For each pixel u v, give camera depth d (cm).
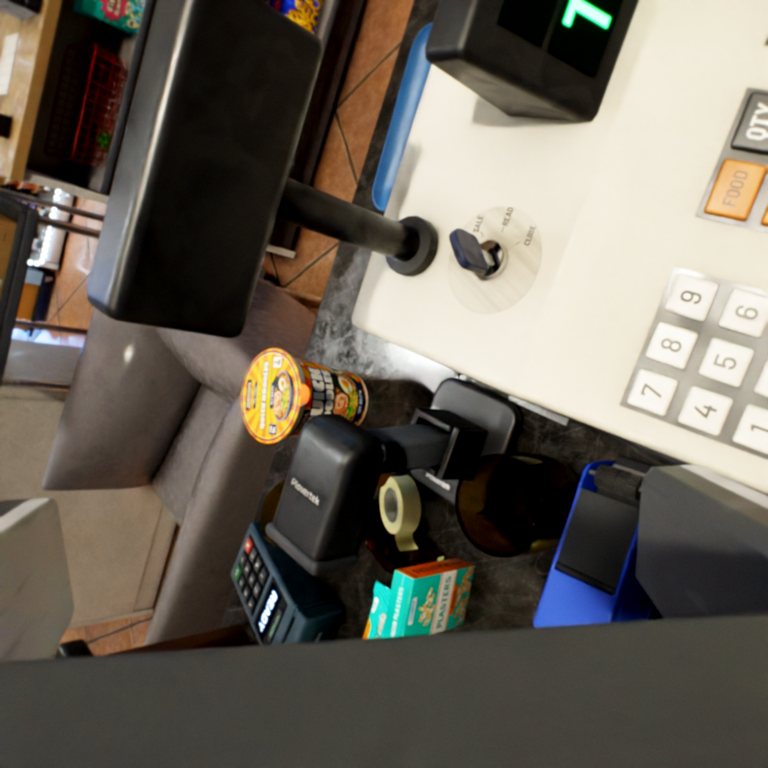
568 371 33.4
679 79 30.9
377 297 42.0
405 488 60.2
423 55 67.3
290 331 132.6
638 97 31.6
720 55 30.1
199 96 26.2
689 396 30.4
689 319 30.7
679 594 8.7
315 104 199.2
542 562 53.6
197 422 158.9
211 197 28.0
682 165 30.8
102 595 238.9
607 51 31.8
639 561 9.9
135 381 153.8
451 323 37.6
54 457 161.7
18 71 152.5
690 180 30.7
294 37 28.1
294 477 47.7
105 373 153.0
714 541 7.8
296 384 60.8
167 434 166.7
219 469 110.6
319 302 195.2
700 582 8.2
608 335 32.5
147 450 166.7
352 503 46.0
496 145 36.6
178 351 130.2
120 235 26.7
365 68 202.9
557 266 33.3
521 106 33.5
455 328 37.4
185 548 115.4
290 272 219.2
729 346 29.5
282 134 29.3
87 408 156.2
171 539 252.4
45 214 349.5
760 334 29.0
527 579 54.4
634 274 31.9
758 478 29.4
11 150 150.4
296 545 47.2
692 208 30.6
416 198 40.5
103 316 150.7
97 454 161.7
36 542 8.7
